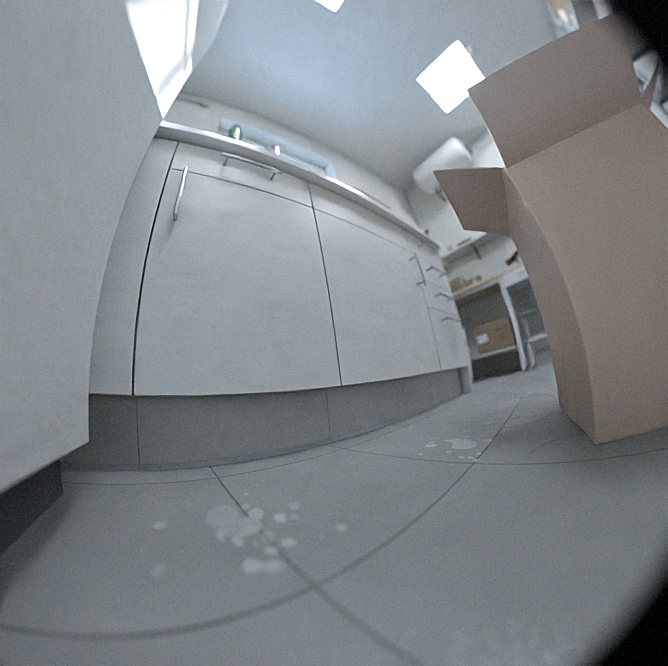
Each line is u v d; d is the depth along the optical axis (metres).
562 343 0.242
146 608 0.073
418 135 1.947
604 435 0.110
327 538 0.167
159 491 0.278
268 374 0.484
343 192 0.827
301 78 1.454
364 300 0.704
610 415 0.109
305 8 0.839
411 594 0.079
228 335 0.467
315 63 1.310
